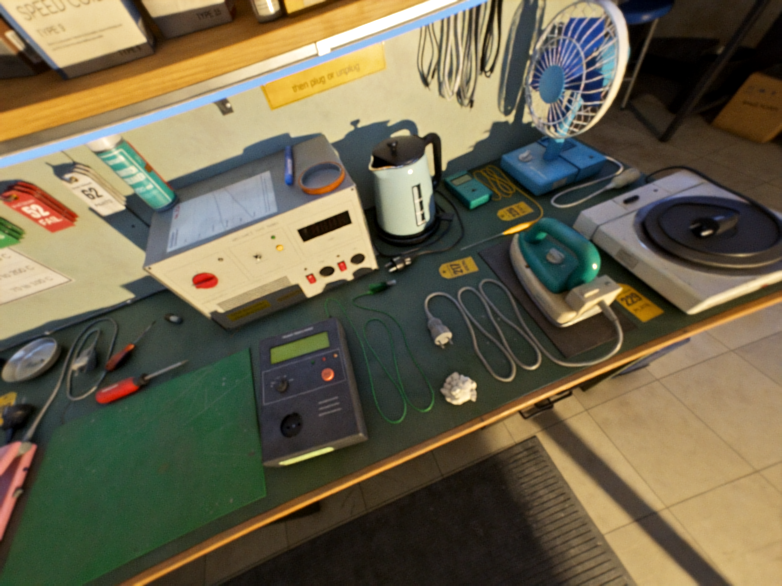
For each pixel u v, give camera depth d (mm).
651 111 2200
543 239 589
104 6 317
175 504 506
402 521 1095
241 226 510
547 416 1206
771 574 900
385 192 650
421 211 686
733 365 1201
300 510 1005
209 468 529
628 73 2545
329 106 624
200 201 584
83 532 511
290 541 1127
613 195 723
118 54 343
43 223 571
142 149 570
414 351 588
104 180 574
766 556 920
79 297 764
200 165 624
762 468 1025
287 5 330
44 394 694
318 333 575
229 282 591
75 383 696
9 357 782
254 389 603
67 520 527
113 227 660
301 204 514
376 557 1054
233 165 647
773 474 1014
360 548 1074
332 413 483
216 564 1133
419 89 661
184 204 589
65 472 576
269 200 541
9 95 340
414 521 1089
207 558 1149
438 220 751
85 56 336
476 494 1101
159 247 522
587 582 939
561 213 721
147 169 539
